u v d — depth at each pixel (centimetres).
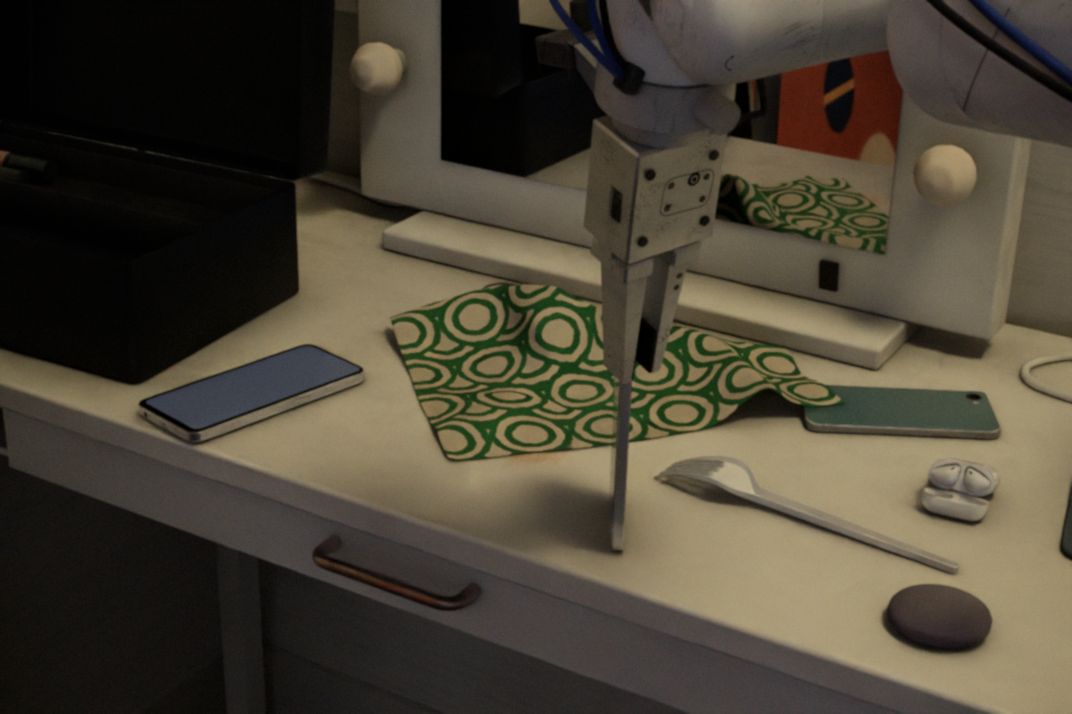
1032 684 97.5
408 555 121.7
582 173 150.9
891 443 124.7
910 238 137.2
